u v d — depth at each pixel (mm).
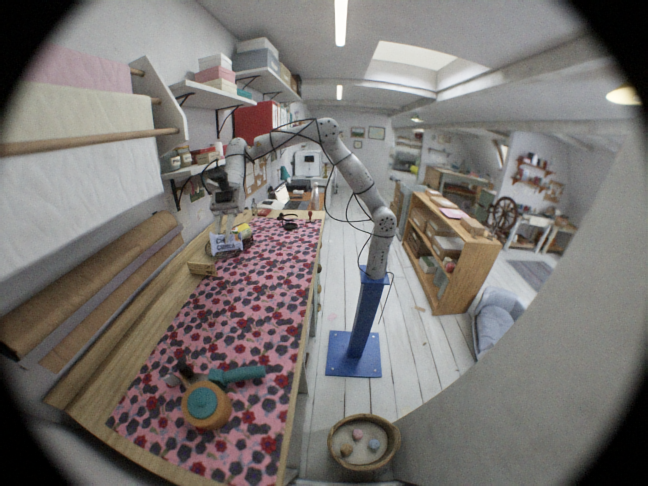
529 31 419
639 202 84
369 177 692
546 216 2219
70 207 200
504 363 285
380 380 1148
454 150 5674
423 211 2290
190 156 694
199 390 310
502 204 2672
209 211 1049
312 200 1732
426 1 475
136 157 342
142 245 459
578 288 160
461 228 1401
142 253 451
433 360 1234
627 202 97
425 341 1398
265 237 1029
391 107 3237
